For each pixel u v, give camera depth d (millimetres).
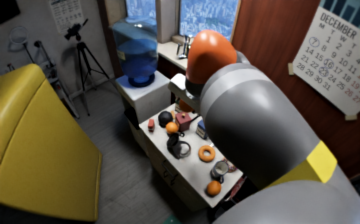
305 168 97
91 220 1058
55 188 731
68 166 939
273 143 136
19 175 471
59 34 1556
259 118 144
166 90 1094
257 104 149
